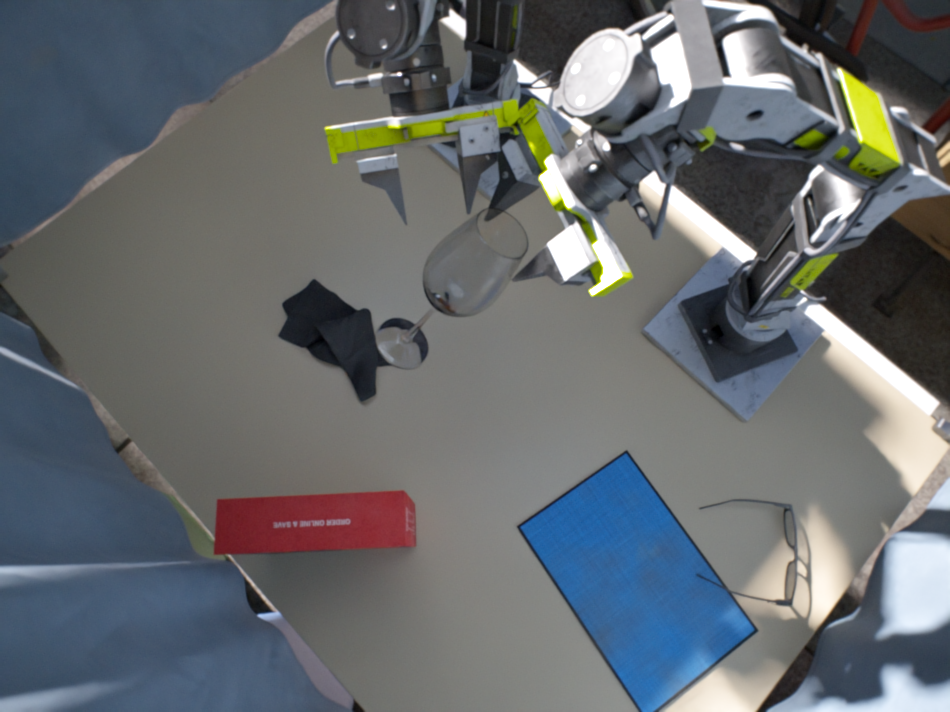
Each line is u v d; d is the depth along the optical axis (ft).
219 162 3.498
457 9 5.665
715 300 3.196
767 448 3.069
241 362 3.143
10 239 3.297
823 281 6.091
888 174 1.633
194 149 3.521
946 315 6.011
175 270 3.290
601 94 1.364
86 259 3.298
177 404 3.070
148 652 1.723
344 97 3.651
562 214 1.770
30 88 2.834
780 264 2.353
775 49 1.339
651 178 3.540
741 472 3.030
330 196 3.446
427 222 3.410
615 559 2.884
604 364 3.183
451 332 3.218
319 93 3.656
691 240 3.413
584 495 2.971
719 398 3.109
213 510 2.920
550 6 7.078
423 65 1.784
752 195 6.372
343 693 4.592
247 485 2.959
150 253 3.317
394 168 1.921
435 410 3.090
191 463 2.984
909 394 3.181
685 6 1.345
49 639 1.428
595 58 1.396
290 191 3.450
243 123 3.581
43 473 2.029
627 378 3.163
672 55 1.395
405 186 3.476
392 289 3.284
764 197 6.368
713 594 2.846
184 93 3.523
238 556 2.860
